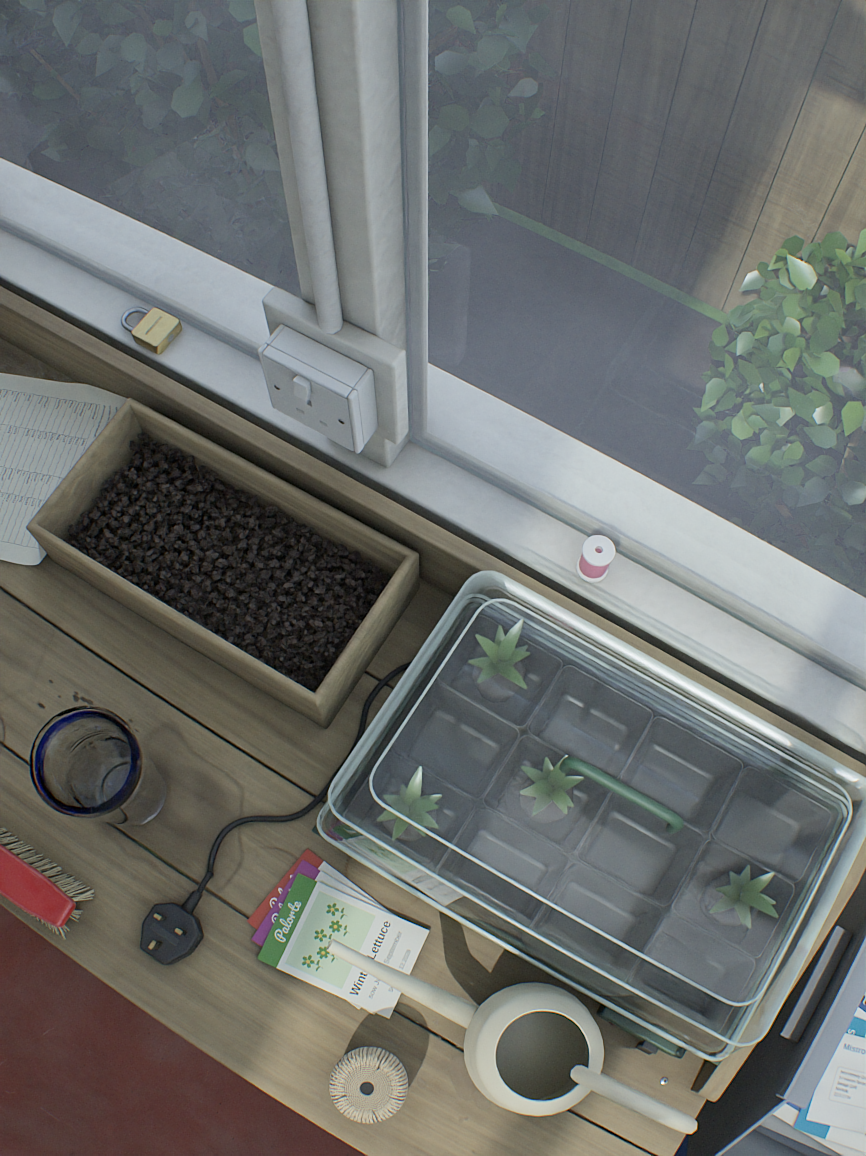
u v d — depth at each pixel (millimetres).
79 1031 1596
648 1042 806
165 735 936
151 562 965
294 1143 1538
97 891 878
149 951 839
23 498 1025
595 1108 815
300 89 529
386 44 524
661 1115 648
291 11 478
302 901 876
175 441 989
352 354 758
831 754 838
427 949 867
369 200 616
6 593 988
